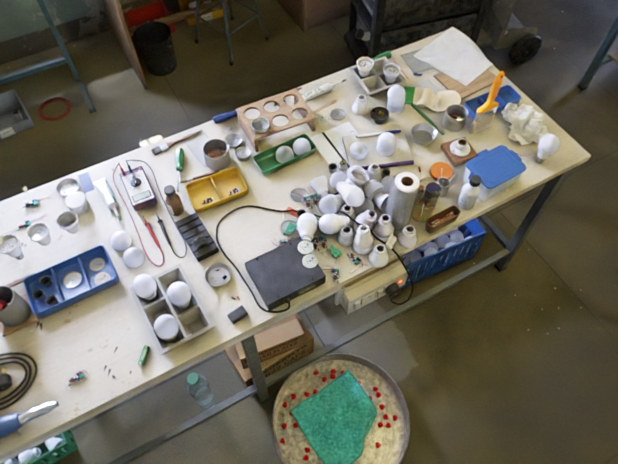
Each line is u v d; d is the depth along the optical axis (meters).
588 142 2.708
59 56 3.030
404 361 2.091
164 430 1.947
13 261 1.453
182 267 1.404
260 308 1.380
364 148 1.638
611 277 2.295
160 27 2.879
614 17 3.252
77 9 2.970
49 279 1.392
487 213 2.470
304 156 1.644
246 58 3.031
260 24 3.029
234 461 1.892
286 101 1.786
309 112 1.673
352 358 2.049
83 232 1.505
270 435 1.940
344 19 3.224
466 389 2.033
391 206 1.445
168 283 1.415
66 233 1.502
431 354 2.107
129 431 1.944
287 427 1.948
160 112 2.801
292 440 1.925
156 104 2.832
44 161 2.619
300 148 1.633
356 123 1.735
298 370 2.019
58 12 2.931
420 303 2.224
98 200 1.564
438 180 1.563
